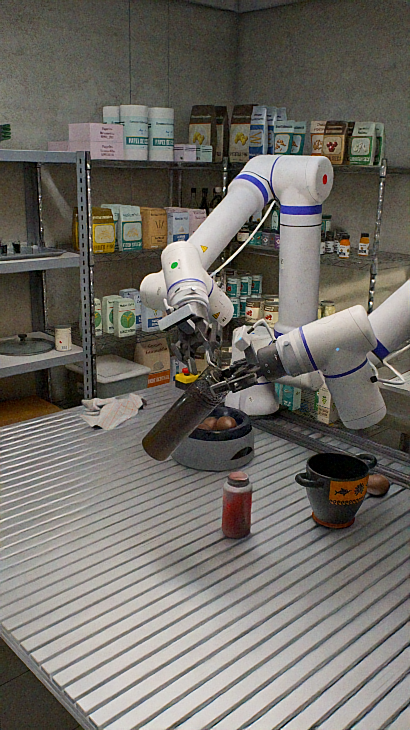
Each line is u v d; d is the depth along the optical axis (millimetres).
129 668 1207
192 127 3516
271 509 1759
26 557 1521
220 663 1213
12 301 3141
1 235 3028
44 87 3006
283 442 2185
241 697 1137
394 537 1640
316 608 1370
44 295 3214
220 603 1378
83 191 2751
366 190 3292
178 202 3658
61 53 3024
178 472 1968
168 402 2523
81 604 1365
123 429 2259
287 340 1380
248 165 2071
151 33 3325
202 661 1226
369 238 3330
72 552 1555
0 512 1711
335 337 1348
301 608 1369
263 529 1666
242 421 2040
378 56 3112
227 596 1401
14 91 2915
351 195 3360
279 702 1129
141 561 1516
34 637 1267
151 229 3086
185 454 1981
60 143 2926
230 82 3755
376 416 1402
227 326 4158
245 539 1623
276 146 3139
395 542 1618
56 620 1316
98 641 1261
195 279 1600
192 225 3262
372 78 3155
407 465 2026
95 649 1244
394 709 1120
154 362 3513
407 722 1094
